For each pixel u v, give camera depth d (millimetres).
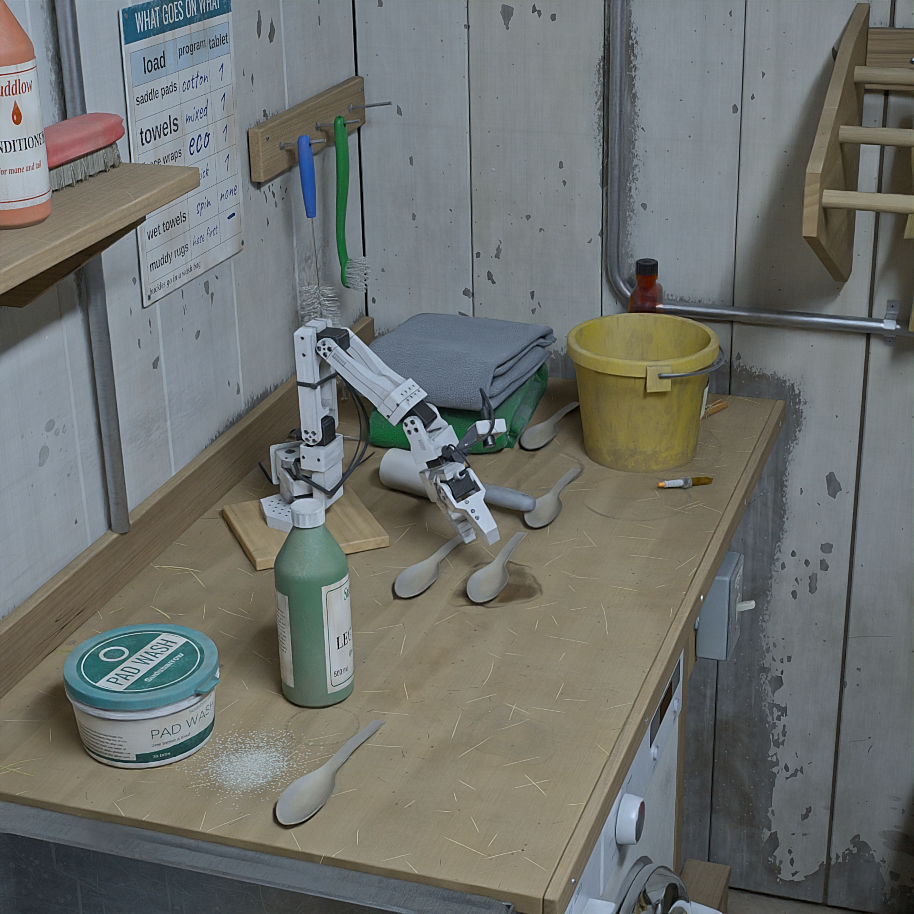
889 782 2732
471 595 1965
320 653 1738
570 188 2526
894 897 2810
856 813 2773
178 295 2114
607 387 2249
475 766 1666
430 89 2537
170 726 1654
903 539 2568
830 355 2496
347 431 2445
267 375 2388
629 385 2231
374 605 1970
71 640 1908
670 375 2205
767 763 2791
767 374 2538
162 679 1661
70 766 1679
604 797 1616
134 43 1931
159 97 1999
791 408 2546
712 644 2145
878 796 2748
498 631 1909
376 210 2639
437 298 2663
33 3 1748
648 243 2520
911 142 2088
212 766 1675
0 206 1486
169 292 2075
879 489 2550
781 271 2472
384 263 2669
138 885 1566
